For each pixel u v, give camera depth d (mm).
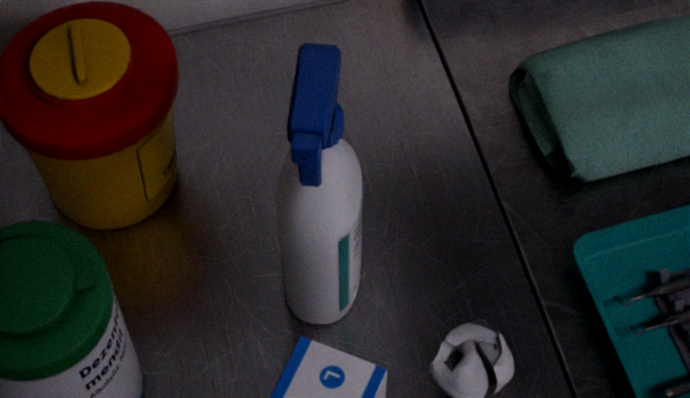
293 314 895
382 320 892
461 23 1064
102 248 928
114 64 832
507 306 898
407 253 925
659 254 922
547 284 909
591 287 882
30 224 755
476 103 1011
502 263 920
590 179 952
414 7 1075
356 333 885
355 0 1080
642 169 972
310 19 1066
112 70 828
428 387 860
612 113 947
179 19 1049
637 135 948
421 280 912
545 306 898
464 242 931
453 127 996
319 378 732
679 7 1079
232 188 961
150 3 1022
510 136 991
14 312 704
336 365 737
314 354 741
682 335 878
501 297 903
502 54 1043
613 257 920
